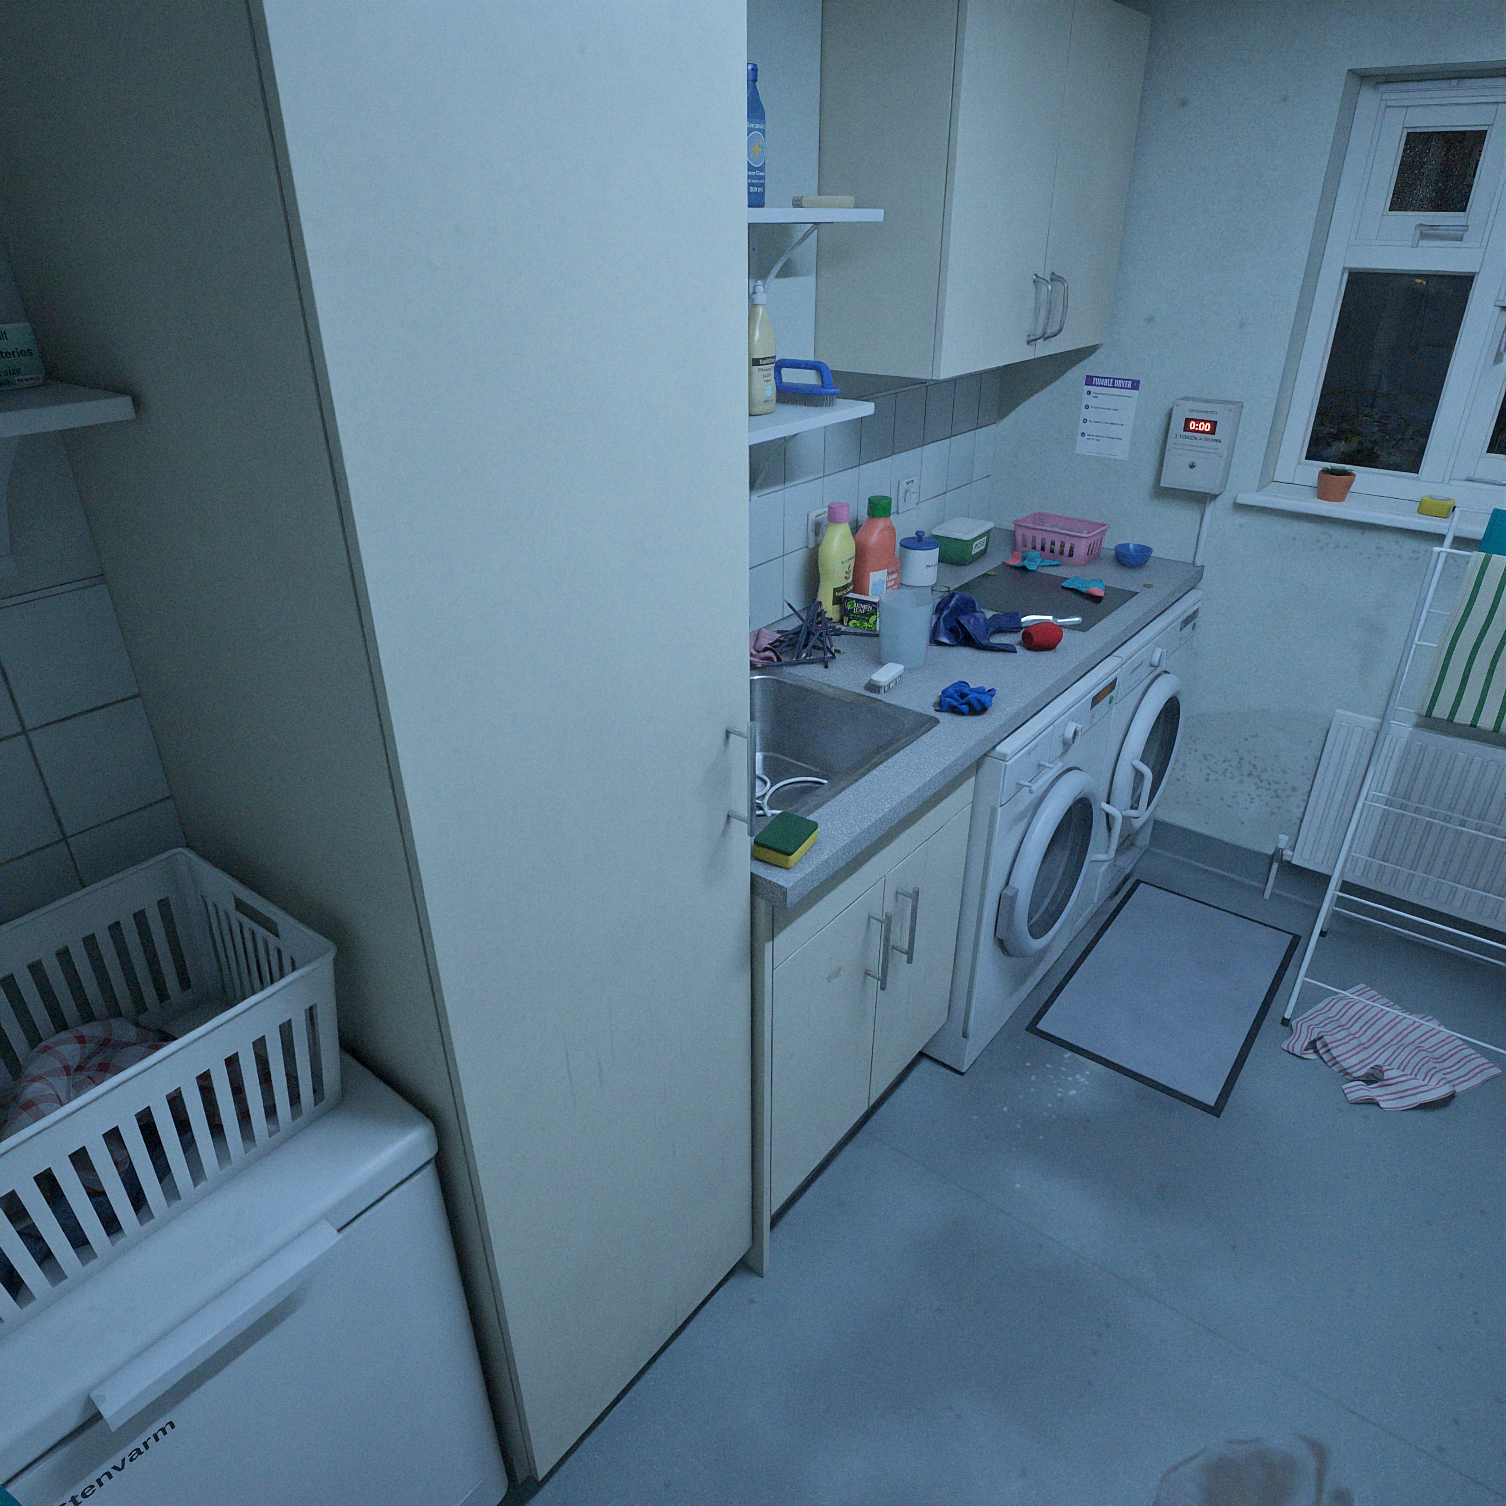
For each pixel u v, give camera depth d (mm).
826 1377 1726
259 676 1047
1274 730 2800
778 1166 1797
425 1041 1129
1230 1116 2222
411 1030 1143
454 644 938
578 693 1085
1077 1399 1688
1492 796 2461
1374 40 2124
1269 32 2232
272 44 672
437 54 762
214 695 1144
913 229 1965
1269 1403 1676
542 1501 1557
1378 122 2286
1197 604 2734
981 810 2019
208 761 1235
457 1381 1344
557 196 883
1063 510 2947
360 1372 1188
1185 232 2486
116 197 871
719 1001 1508
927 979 2109
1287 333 2430
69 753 1257
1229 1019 2481
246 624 1021
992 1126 2206
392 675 895
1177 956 2695
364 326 781
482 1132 1170
